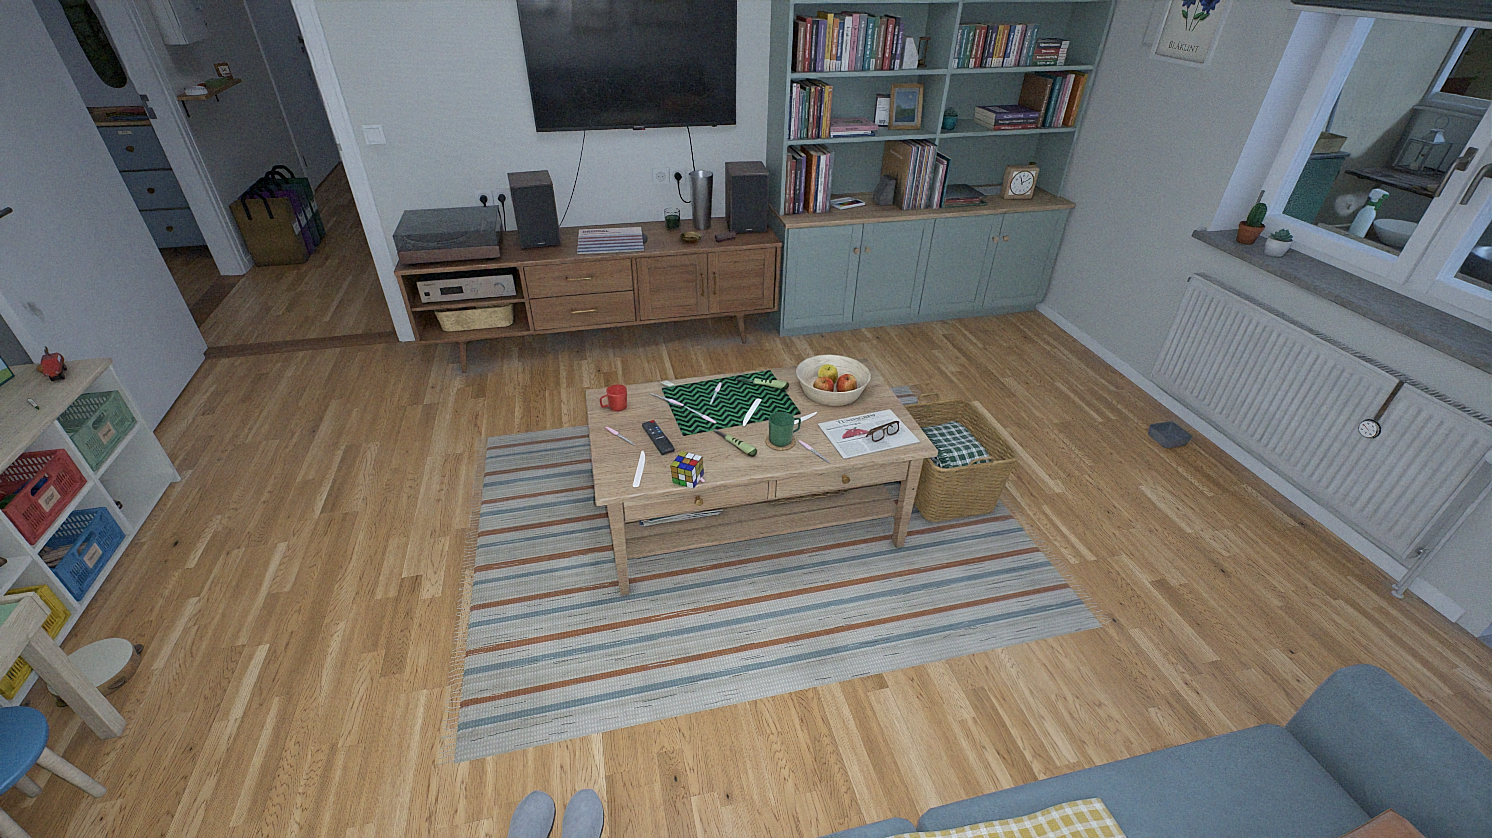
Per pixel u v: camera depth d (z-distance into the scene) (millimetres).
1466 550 2223
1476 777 1234
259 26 5144
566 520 2595
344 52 2949
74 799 1757
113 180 3001
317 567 2397
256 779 1801
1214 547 2538
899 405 2438
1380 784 1347
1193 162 3004
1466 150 2222
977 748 1894
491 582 2344
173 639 2150
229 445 2953
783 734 1919
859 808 1760
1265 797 1373
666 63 3190
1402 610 2312
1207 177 2948
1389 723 1331
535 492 2723
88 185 2834
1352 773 1397
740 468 2137
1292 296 2658
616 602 2281
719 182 3639
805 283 3620
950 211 3583
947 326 3953
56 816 1724
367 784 1793
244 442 2971
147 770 1818
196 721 1930
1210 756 1442
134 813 1731
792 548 2493
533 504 2666
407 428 3071
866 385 2416
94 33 4061
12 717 1617
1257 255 2752
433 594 2306
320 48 2913
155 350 3112
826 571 2405
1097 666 2114
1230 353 2831
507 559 2430
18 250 2417
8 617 1587
